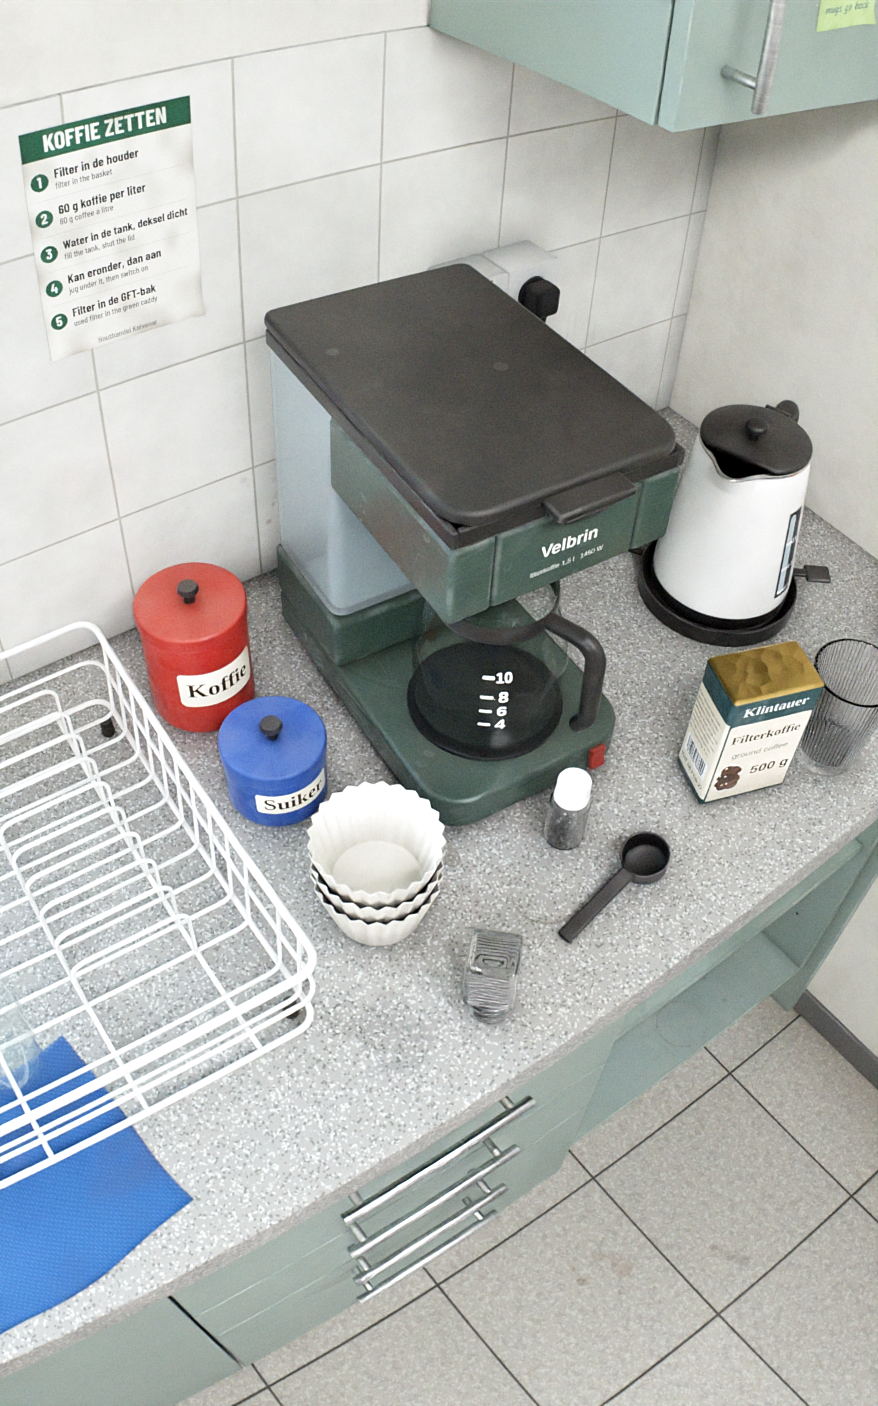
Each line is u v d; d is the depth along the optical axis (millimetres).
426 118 1021
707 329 1436
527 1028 857
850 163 1155
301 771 948
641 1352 1343
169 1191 722
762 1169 1578
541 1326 1372
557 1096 1126
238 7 845
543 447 822
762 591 1176
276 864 960
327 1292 1127
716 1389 1296
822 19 803
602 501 790
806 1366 1319
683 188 1305
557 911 945
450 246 1135
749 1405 1274
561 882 968
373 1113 791
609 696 1140
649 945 923
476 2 893
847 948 1640
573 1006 875
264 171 947
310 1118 782
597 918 941
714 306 1411
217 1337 995
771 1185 1556
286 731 979
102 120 823
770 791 1058
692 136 1261
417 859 916
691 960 938
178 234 930
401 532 834
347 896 843
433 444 815
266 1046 802
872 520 1322
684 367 1499
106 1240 684
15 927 879
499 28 884
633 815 1029
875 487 1300
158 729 909
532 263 1154
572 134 1146
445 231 1119
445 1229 1055
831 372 1293
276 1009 829
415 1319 1370
